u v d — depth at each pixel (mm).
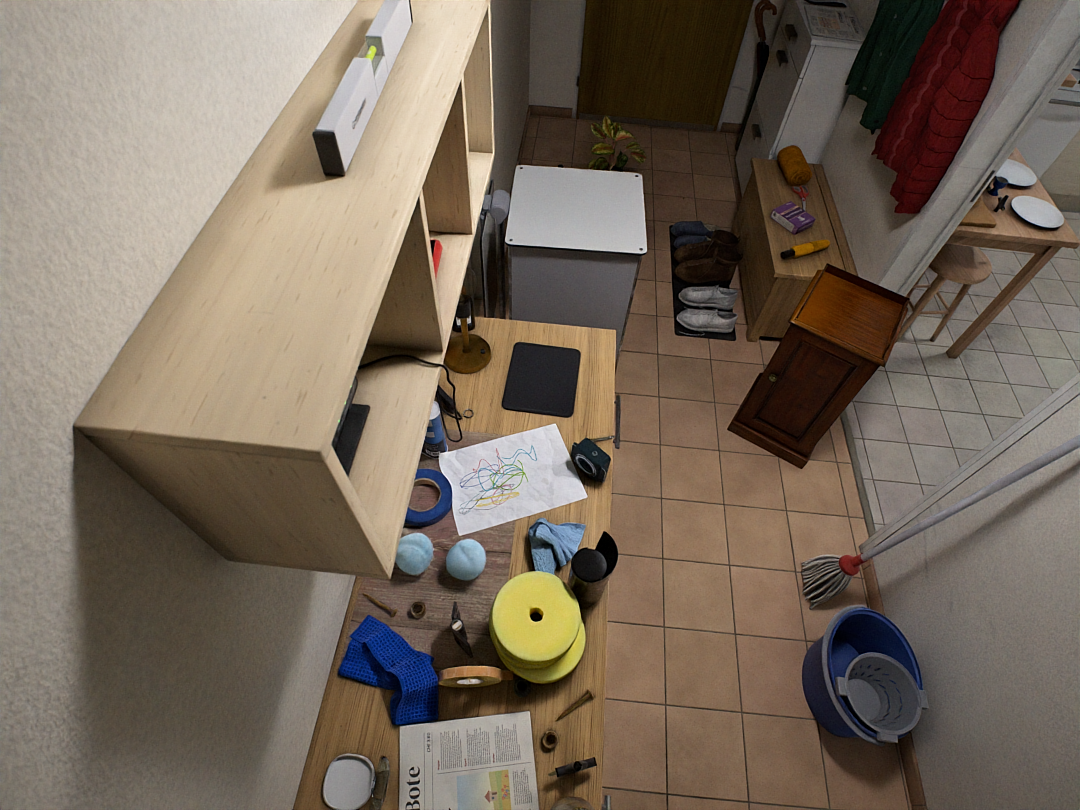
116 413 450
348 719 1037
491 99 1071
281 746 893
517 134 3362
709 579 2127
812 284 2049
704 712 1874
